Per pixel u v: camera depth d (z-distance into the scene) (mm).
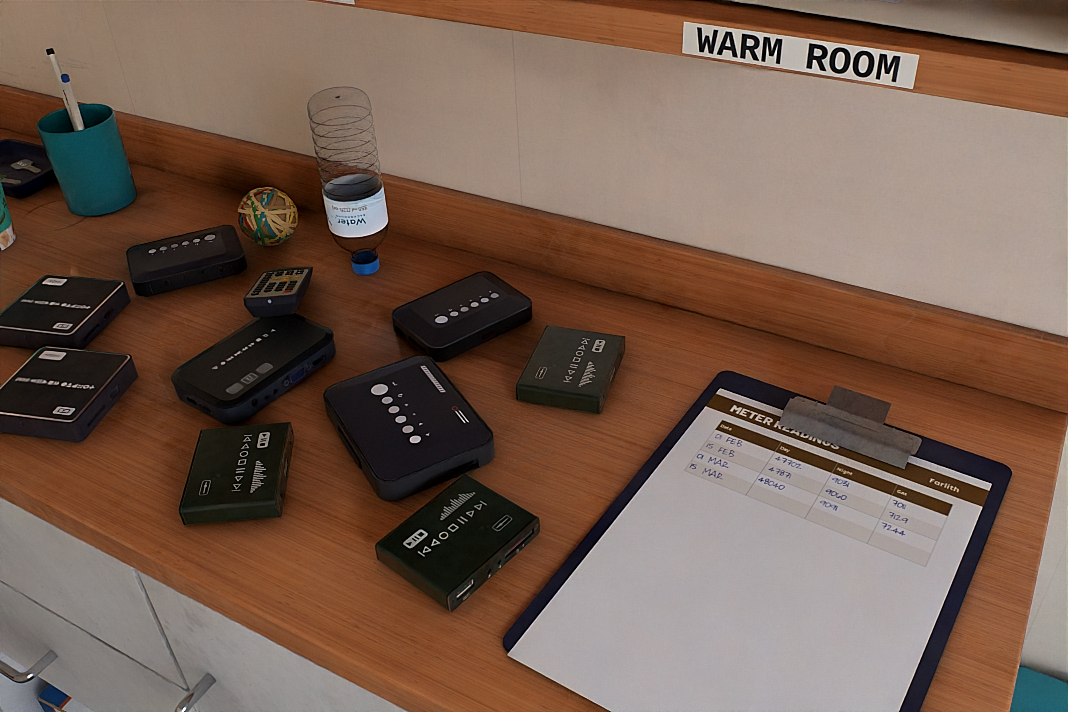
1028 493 673
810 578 618
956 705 545
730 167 785
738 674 564
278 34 952
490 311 838
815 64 401
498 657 584
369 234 897
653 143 808
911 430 730
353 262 934
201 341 860
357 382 770
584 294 896
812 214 771
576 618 601
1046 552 835
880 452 700
